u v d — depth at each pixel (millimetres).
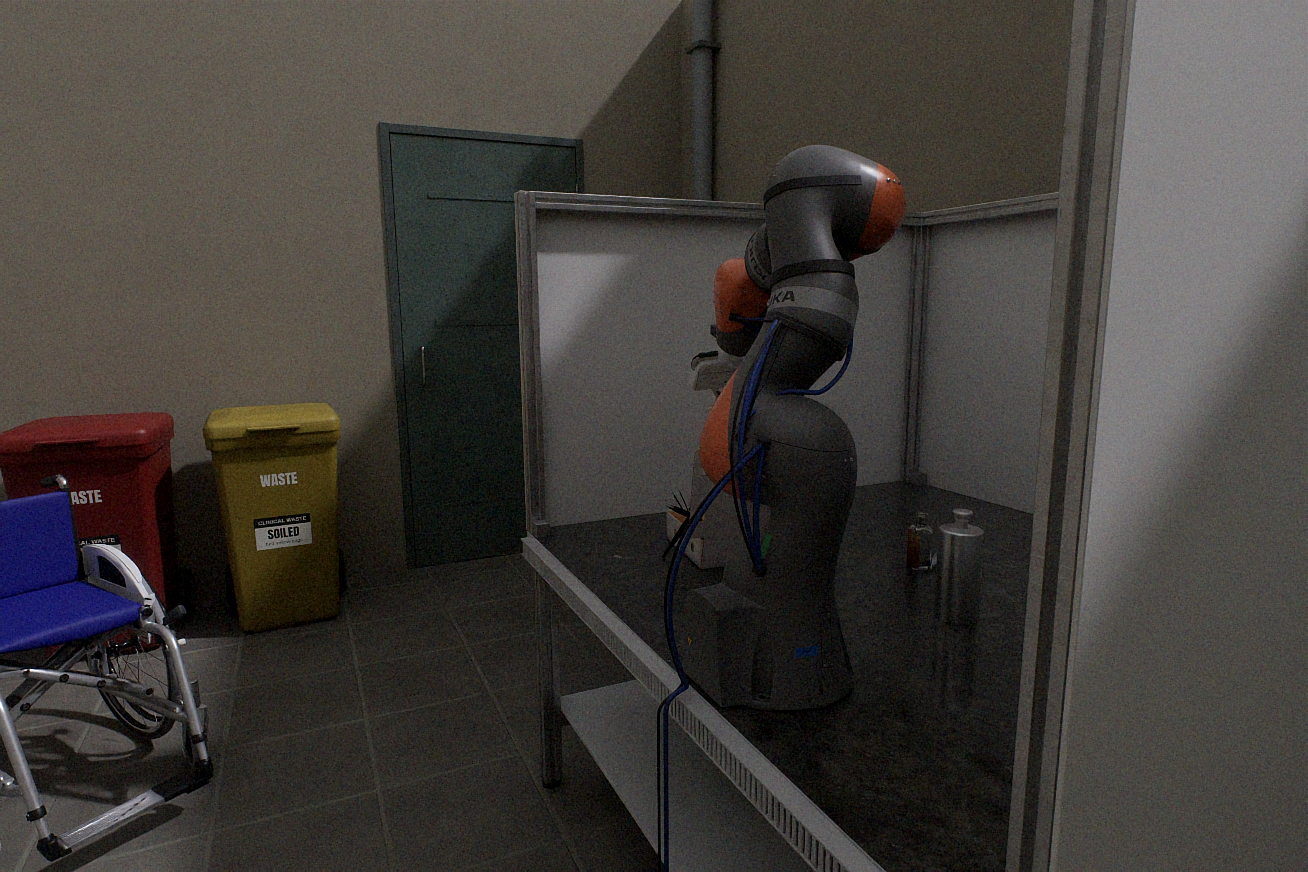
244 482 2935
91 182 3069
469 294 3751
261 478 2958
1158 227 540
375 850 1852
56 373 3114
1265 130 574
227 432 2853
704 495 1615
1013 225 2096
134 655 2904
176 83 3136
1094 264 536
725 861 1476
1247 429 623
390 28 3434
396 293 3604
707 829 1567
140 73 3082
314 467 3037
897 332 2420
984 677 1198
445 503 3851
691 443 2169
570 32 3767
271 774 2157
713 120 3780
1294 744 735
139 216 3151
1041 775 609
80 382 3152
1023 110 2210
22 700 1925
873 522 2046
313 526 3084
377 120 3467
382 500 3727
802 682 1106
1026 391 2100
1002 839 837
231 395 3388
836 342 1133
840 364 2346
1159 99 521
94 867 1804
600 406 2036
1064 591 578
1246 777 706
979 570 1384
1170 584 611
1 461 2602
